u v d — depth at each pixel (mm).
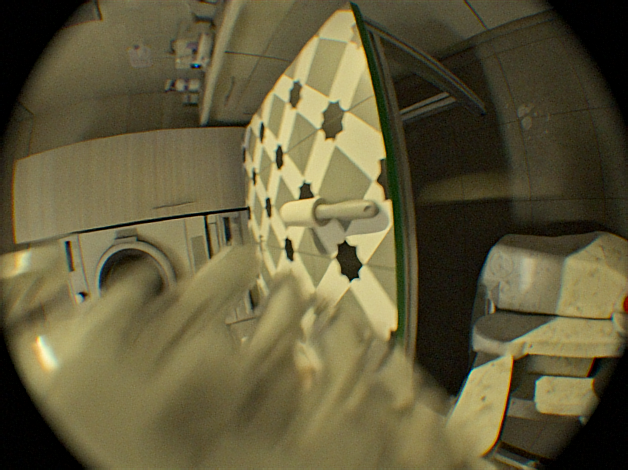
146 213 901
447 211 904
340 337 59
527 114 506
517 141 572
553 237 392
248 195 922
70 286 669
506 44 460
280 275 77
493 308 508
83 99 932
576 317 258
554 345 241
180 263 1001
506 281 418
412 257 345
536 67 402
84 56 581
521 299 381
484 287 499
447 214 906
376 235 331
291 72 477
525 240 423
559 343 232
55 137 863
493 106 614
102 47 611
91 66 693
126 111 1197
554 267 308
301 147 486
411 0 379
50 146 847
